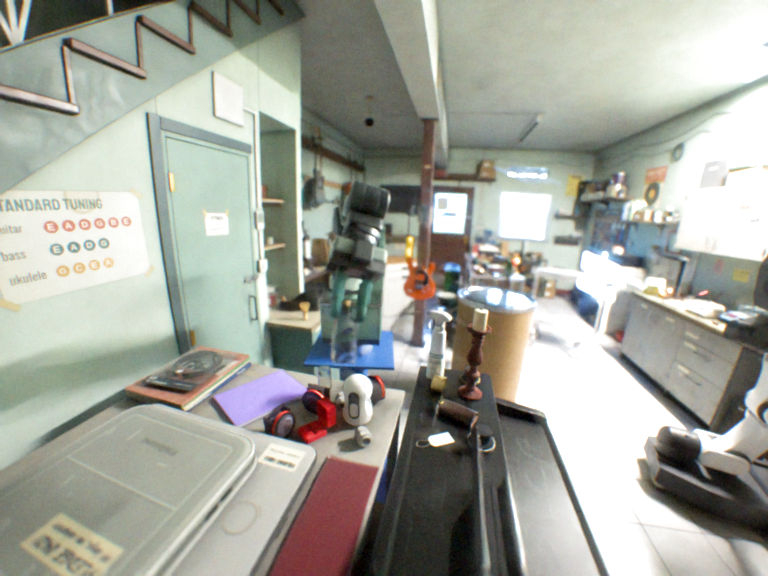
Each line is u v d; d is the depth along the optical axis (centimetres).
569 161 515.1
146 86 89.1
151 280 102.9
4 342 63.0
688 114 284.7
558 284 576.7
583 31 178.5
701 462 137.3
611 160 447.5
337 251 47.7
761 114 206.4
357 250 46.6
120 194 88.1
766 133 202.6
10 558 30.6
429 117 266.3
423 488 56.7
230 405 76.1
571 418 210.6
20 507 36.7
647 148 355.2
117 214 88.0
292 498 48.1
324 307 117.3
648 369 256.9
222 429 57.6
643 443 182.6
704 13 147.7
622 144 415.5
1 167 58.3
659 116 308.1
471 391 87.9
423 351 321.1
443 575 41.0
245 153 145.4
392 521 49.6
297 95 186.0
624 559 114.6
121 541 34.4
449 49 215.7
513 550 43.9
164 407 68.5
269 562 40.8
